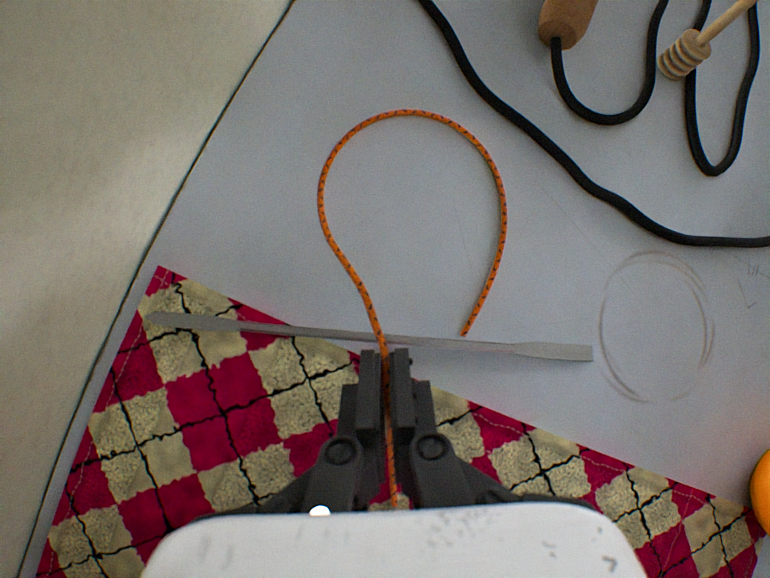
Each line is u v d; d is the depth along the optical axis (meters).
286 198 0.189
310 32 0.202
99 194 0.136
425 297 0.190
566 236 0.201
